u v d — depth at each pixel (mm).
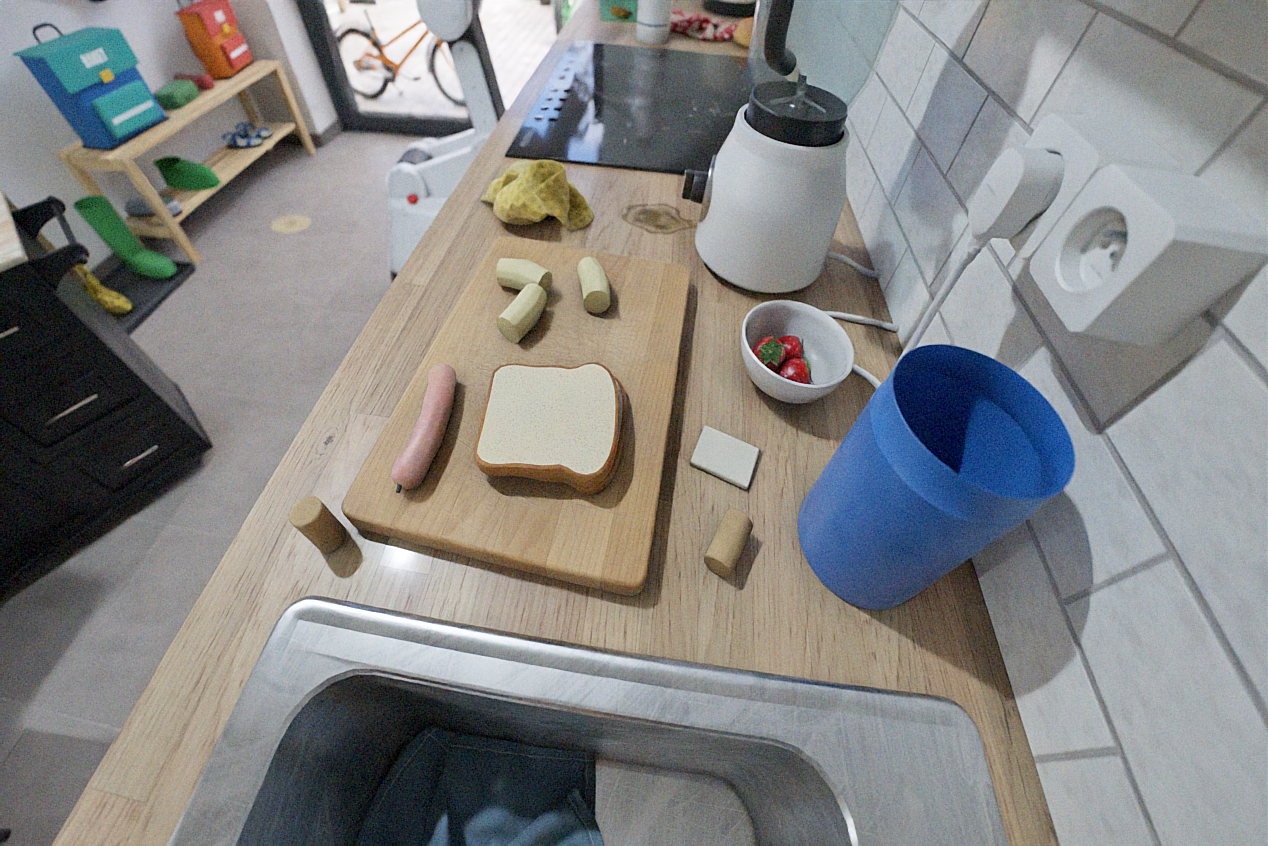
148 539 1270
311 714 301
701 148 764
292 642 311
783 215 471
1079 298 241
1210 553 206
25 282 915
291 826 293
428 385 398
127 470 1242
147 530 1286
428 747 416
